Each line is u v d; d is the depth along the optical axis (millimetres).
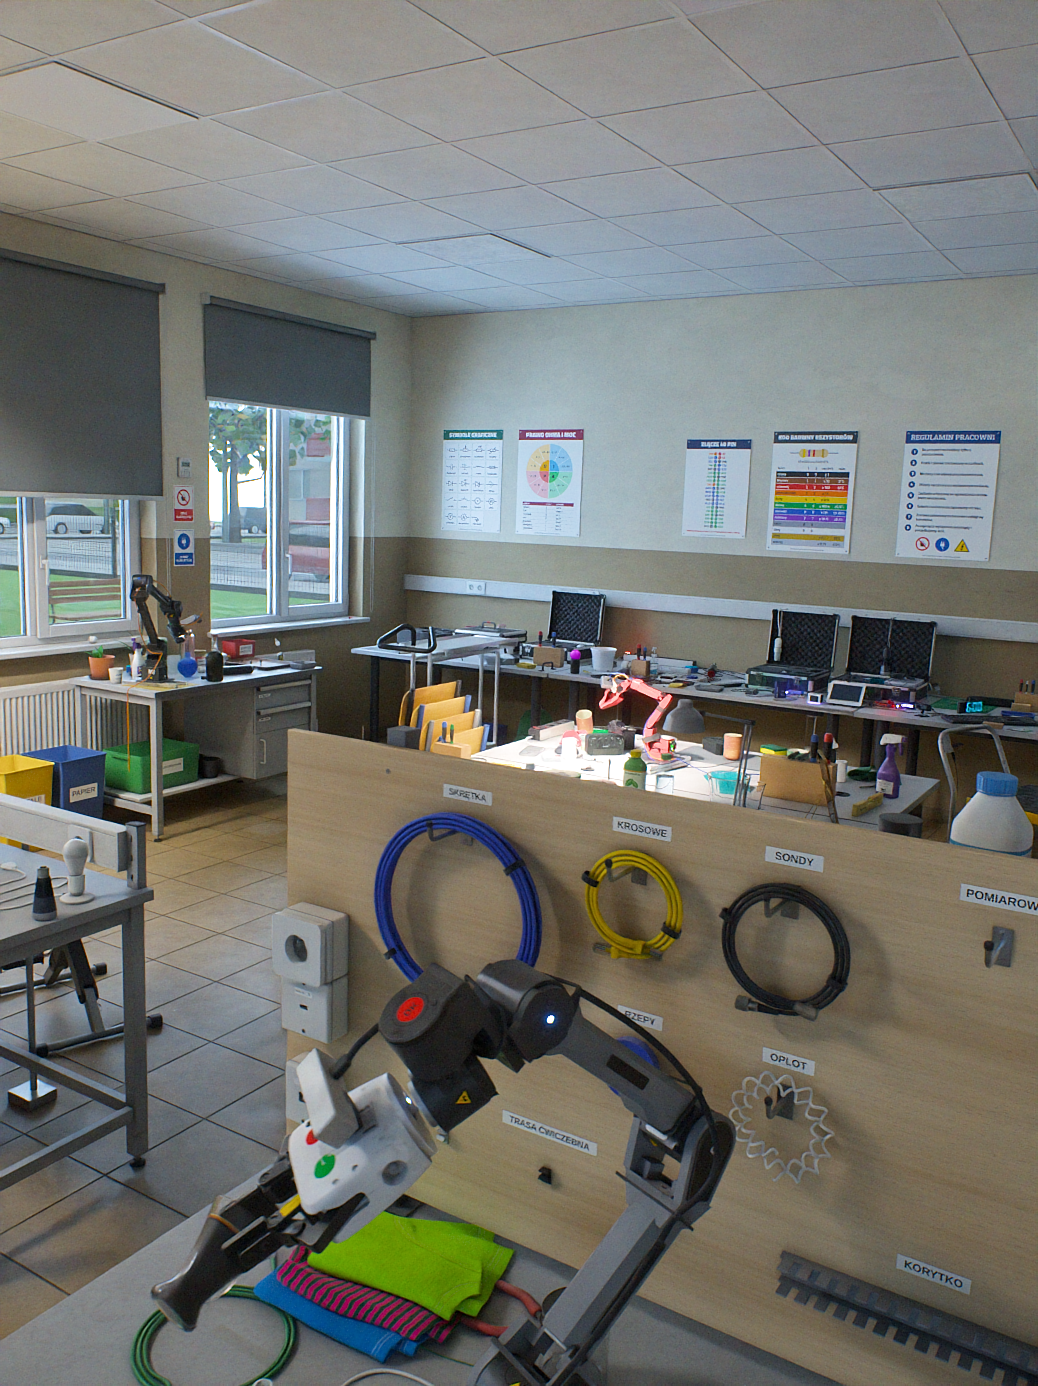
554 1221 1363
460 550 8120
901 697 6010
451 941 1397
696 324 6993
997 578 6247
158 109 3870
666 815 1220
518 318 7651
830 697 5978
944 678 6457
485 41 3226
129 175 4719
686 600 7181
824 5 2923
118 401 6083
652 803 1228
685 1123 1084
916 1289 1134
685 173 4418
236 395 6775
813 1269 1177
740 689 6362
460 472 8036
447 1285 1330
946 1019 1087
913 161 4171
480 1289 1337
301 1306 1302
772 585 6929
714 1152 1047
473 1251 1417
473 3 2983
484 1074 924
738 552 7020
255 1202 925
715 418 6998
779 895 1144
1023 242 5317
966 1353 1104
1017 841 1304
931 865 1078
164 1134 3087
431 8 3023
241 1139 3076
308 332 7230
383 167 4479
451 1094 910
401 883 1429
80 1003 3647
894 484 6479
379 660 7557
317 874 1504
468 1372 1240
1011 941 1045
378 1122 906
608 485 7439
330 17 3101
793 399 6729
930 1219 1118
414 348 8129
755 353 6819
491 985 964
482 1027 917
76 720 5892
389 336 7919
